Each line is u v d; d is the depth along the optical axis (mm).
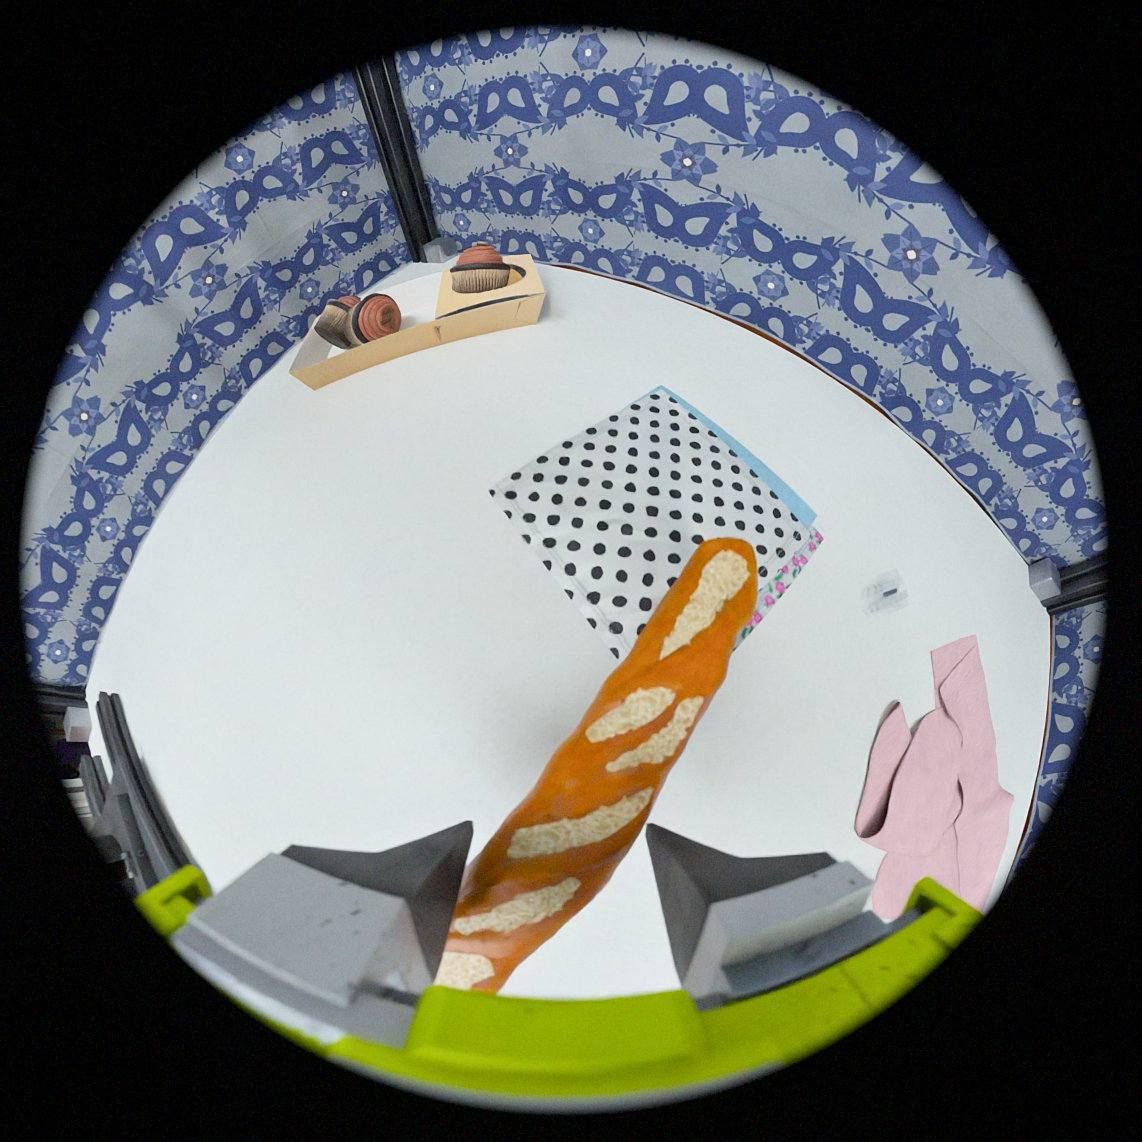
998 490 198
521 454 253
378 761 184
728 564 143
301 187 187
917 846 118
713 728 185
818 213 152
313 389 304
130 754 157
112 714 164
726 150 141
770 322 292
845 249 164
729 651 124
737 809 166
